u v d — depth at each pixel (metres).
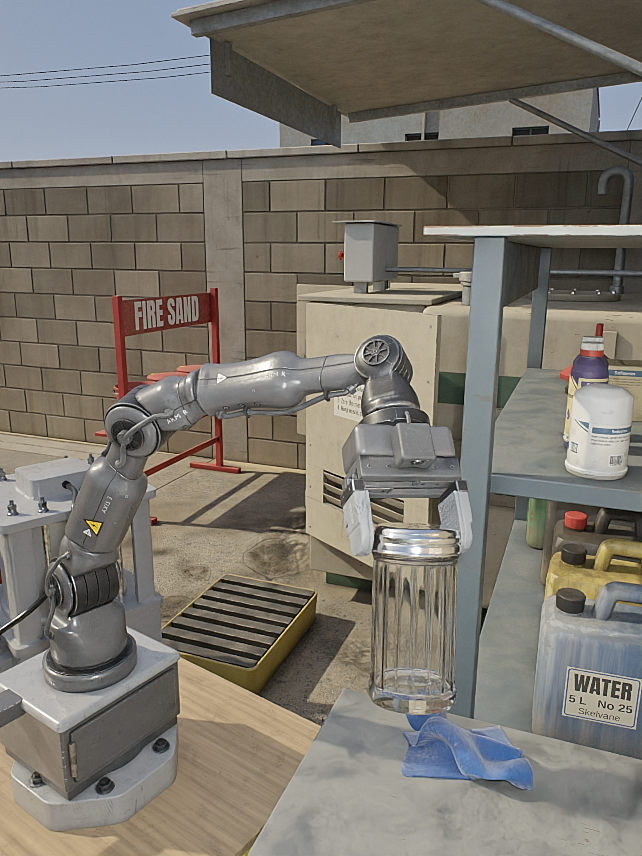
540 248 1.817
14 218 5.316
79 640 0.921
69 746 0.878
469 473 0.946
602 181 3.430
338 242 4.435
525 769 0.802
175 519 3.986
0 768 1.024
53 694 0.920
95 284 5.187
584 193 3.850
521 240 1.068
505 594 1.574
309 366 0.691
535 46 2.996
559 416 1.331
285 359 0.696
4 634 1.879
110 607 0.962
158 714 1.004
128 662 0.960
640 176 3.731
